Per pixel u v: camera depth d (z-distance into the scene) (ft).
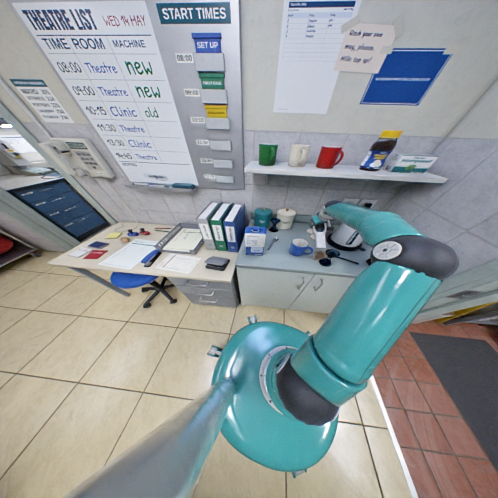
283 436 1.153
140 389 3.012
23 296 4.539
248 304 4.149
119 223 4.084
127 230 3.492
